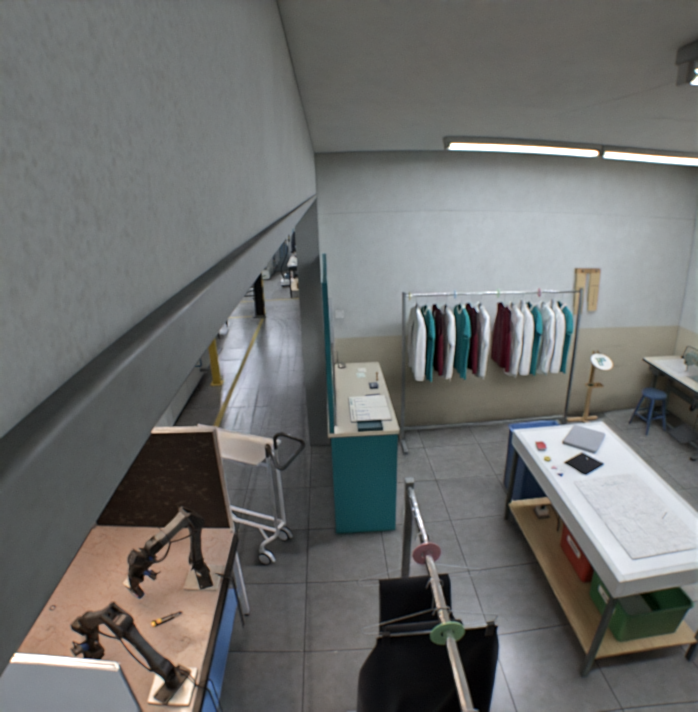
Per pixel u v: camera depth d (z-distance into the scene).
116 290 0.142
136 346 0.136
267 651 2.680
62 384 0.108
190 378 6.234
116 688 1.149
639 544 2.195
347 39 0.960
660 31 0.820
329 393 3.281
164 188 0.188
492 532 3.607
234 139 0.345
